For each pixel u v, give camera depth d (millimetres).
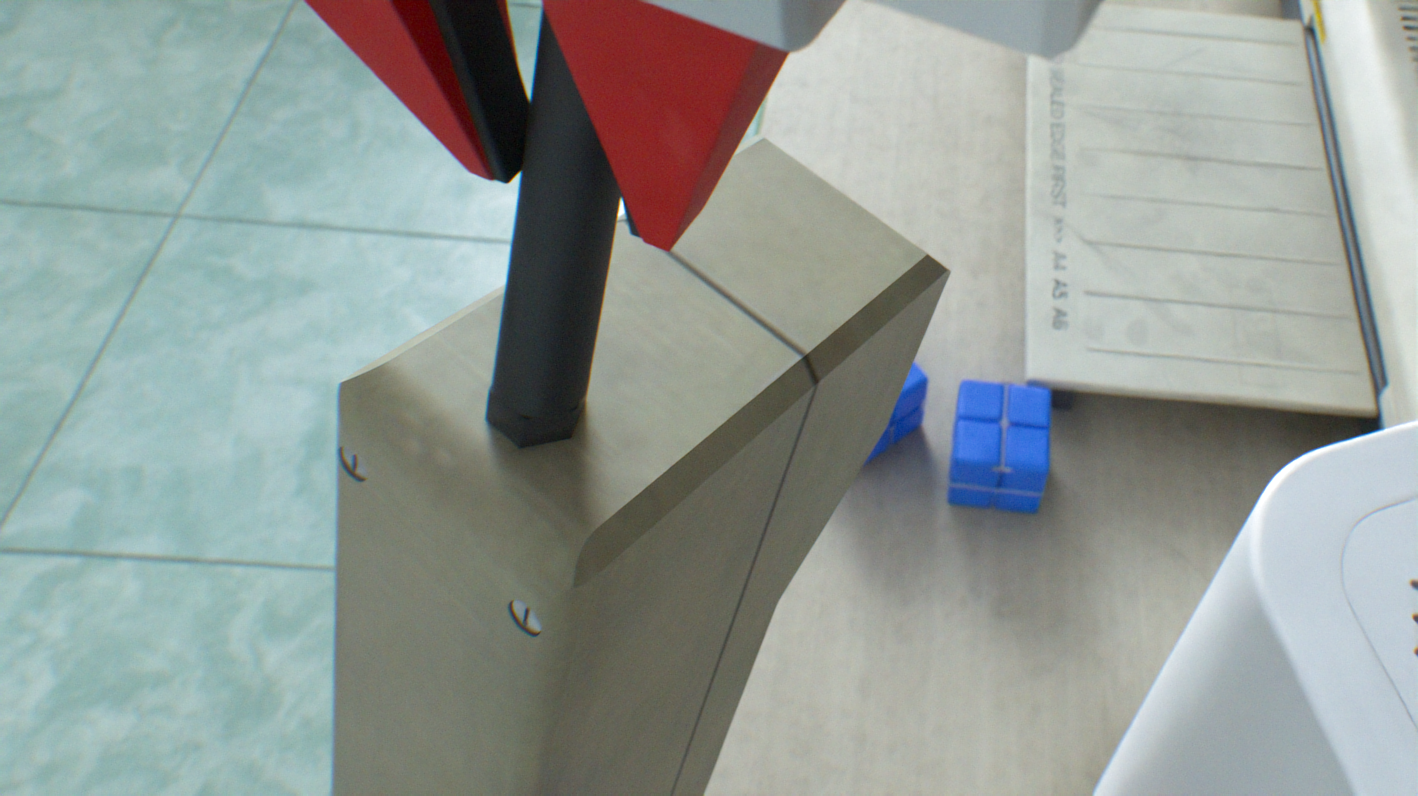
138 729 1174
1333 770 273
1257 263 619
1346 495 308
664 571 189
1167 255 617
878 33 746
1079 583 545
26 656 1206
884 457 573
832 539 547
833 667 514
